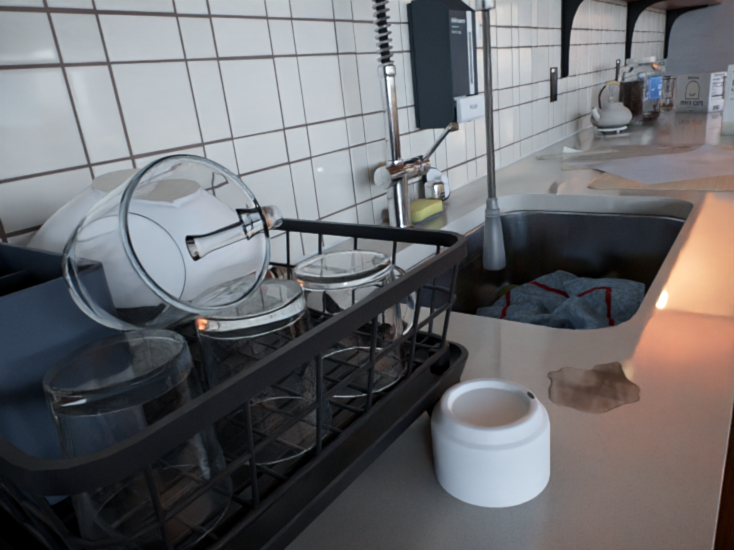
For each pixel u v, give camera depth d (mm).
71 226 436
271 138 885
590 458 413
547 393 500
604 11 2408
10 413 290
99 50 647
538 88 1846
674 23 3742
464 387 422
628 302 1033
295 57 909
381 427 399
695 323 597
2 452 218
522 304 1084
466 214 1159
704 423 438
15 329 286
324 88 975
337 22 985
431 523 369
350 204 1073
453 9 1123
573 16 1944
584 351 565
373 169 1123
